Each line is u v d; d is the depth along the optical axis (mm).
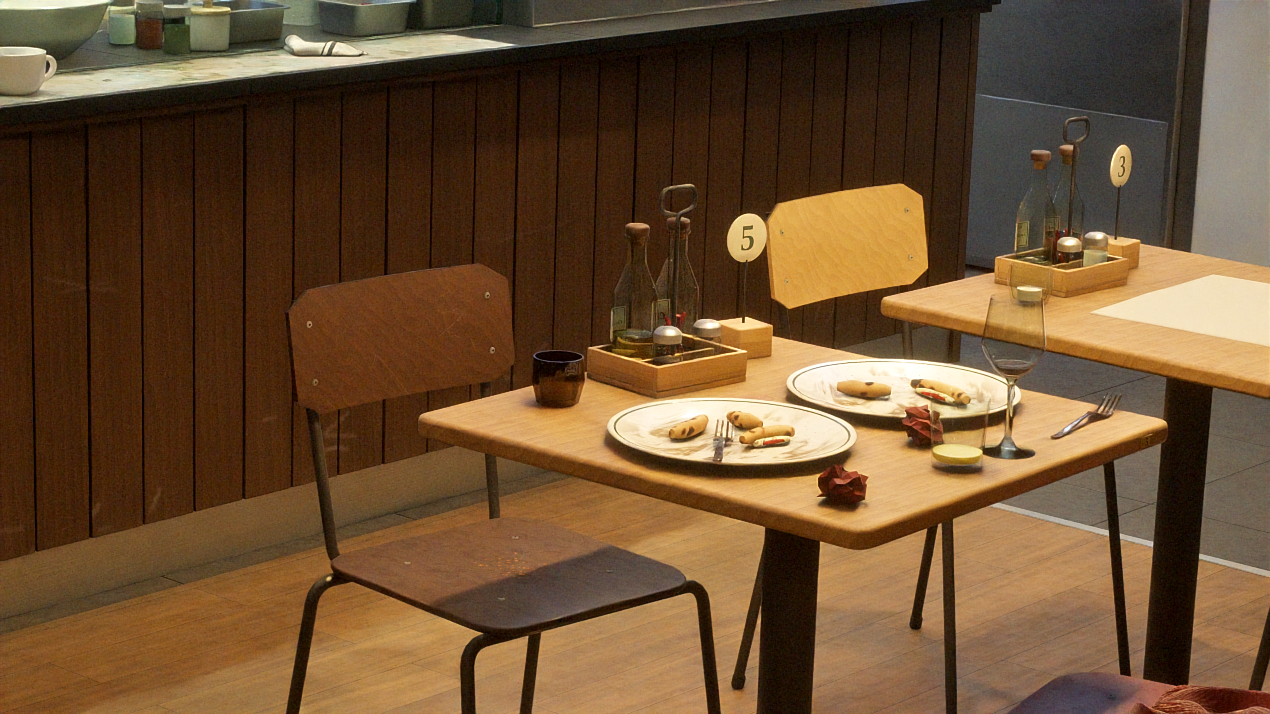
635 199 6304
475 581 4081
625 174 6267
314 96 5549
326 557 5633
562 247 6156
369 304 4219
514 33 6064
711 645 4187
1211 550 5862
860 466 3582
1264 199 7839
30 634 5149
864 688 5021
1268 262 7861
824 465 3581
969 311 4441
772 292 4871
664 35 6193
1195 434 4554
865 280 5058
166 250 5343
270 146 5487
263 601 5366
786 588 3817
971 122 7204
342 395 4183
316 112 5561
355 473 5828
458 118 5852
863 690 5012
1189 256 4904
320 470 4164
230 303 5485
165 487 5444
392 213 5760
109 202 5222
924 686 5040
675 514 5985
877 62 6869
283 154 5515
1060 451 3679
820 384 3937
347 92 5613
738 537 5846
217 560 5589
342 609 5337
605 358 3931
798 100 6671
